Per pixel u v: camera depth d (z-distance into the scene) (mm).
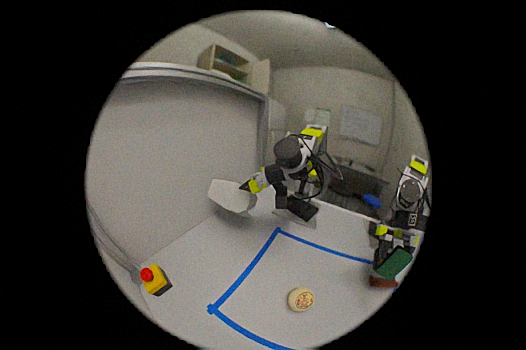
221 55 740
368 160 1483
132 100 97
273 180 294
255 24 434
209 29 410
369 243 279
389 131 977
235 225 420
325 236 365
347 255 270
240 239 362
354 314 80
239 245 339
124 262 109
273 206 541
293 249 327
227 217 457
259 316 140
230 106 367
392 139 956
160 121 188
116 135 97
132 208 170
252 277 241
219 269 253
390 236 122
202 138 323
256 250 325
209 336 71
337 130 1682
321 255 293
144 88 107
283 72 1689
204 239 342
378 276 146
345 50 511
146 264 184
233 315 138
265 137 593
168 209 278
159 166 227
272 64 1538
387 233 143
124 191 146
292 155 197
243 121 459
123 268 96
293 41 723
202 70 182
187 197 336
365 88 934
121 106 79
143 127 154
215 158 400
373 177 1063
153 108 156
